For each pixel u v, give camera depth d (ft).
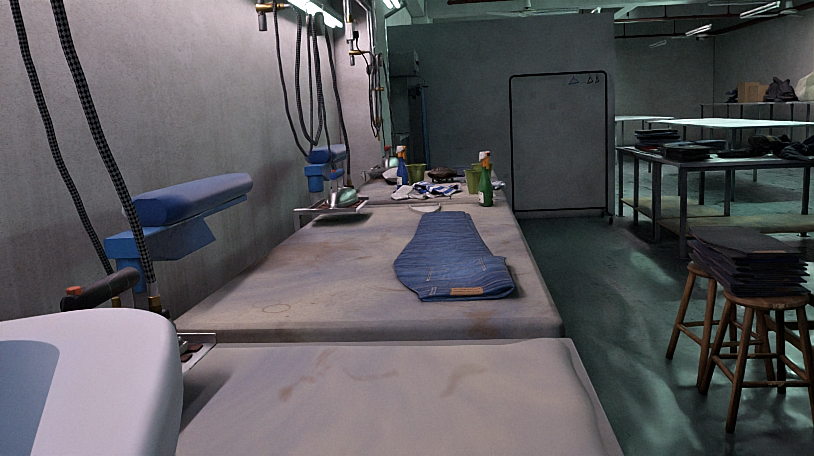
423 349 3.331
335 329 3.897
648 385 8.814
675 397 8.393
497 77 21.854
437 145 22.509
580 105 21.750
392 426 2.580
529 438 2.412
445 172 11.082
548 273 15.109
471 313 3.947
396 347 3.388
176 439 0.463
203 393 2.990
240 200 5.819
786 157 14.901
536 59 21.608
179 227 4.525
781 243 7.610
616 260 15.957
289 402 2.851
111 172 2.626
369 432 2.541
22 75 4.131
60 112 4.538
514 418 2.588
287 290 4.719
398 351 3.325
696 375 9.019
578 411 2.539
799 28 40.671
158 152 6.031
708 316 8.565
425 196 9.208
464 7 36.473
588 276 14.635
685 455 6.981
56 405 0.430
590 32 21.258
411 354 3.281
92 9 4.968
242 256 8.198
